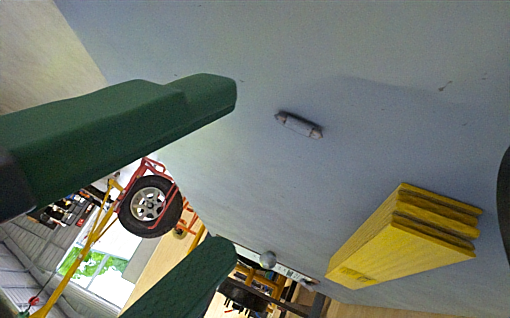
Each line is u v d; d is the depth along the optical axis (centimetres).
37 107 7.1
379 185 22.0
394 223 19.0
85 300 1135.0
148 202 385.2
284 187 30.8
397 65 12.5
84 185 6.8
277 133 21.8
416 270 24.7
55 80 309.6
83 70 256.7
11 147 5.5
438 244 18.3
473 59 10.9
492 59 10.6
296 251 58.4
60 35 219.4
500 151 14.2
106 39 20.7
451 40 10.7
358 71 13.7
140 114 7.4
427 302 47.9
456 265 29.0
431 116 14.1
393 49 12.0
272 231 51.9
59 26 208.5
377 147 18.1
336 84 15.0
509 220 8.9
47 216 1253.5
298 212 36.1
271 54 15.2
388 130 16.3
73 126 6.3
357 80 14.2
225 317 539.8
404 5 10.3
